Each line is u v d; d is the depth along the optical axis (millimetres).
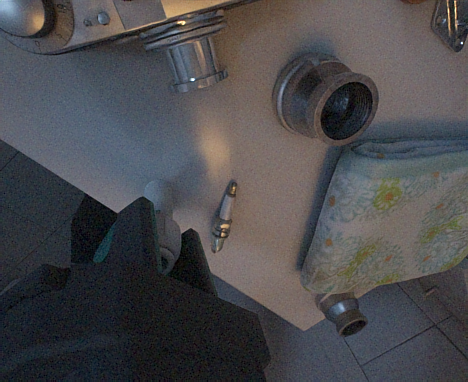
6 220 1054
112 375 62
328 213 223
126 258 111
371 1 163
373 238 231
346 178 197
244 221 241
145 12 90
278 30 159
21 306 68
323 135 151
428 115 224
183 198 211
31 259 1187
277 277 304
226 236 225
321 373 805
